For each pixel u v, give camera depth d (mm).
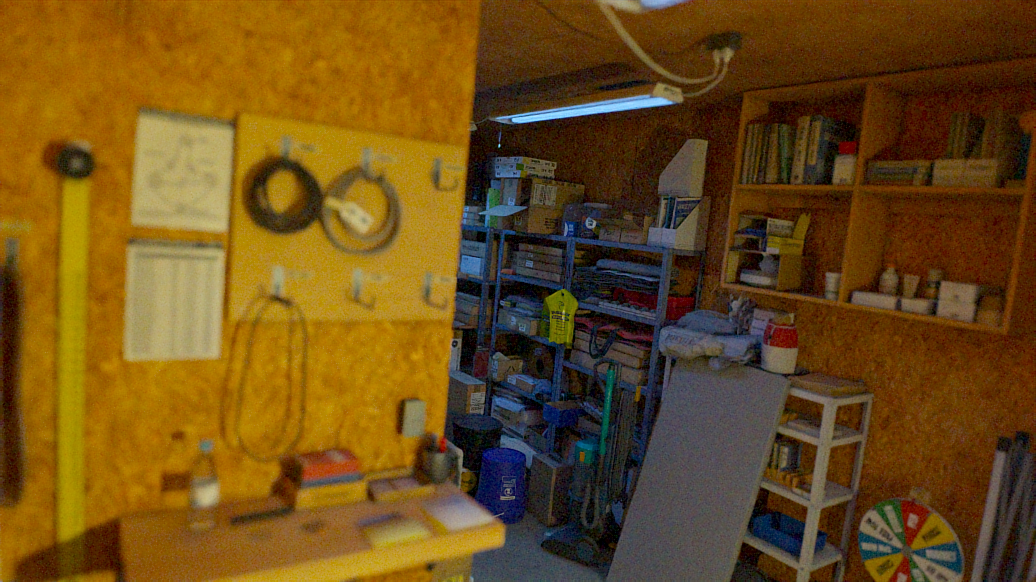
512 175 4355
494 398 4775
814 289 3041
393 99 1864
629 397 3331
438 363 2065
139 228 1557
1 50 1359
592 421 4064
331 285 1820
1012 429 2358
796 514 3087
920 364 2640
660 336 3303
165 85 1544
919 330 2646
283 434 1822
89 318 1523
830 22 2028
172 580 1365
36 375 1478
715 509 2833
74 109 1449
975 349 2471
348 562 1545
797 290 2975
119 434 1592
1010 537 2350
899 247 2720
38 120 1415
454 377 4456
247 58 1637
